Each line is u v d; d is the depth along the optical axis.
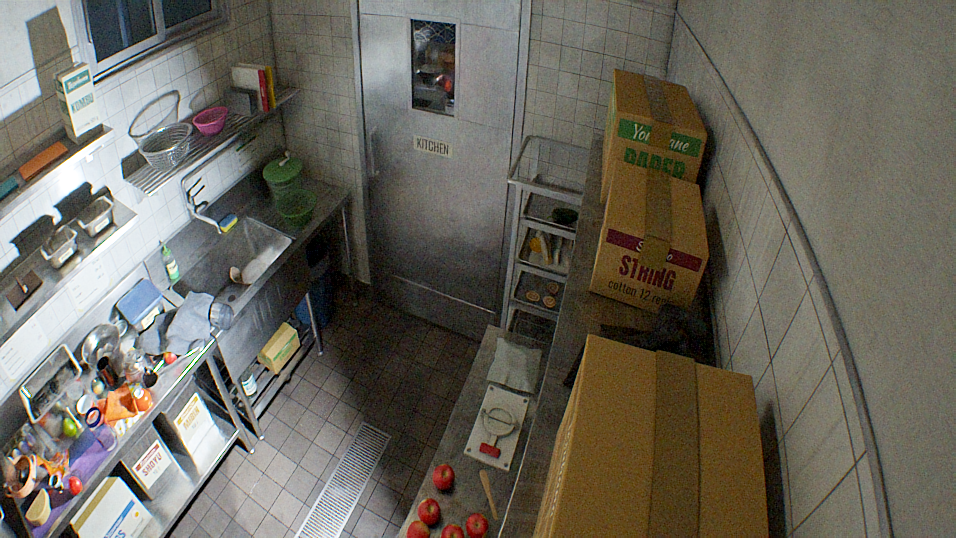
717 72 0.827
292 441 2.168
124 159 1.661
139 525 1.397
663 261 0.632
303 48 2.416
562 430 0.453
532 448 0.509
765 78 0.537
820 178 0.339
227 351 1.790
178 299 1.859
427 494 1.234
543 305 1.870
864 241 0.238
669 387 0.369
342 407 2.369
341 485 1.988
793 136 0.422
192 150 1.856
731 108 0.705
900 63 0.189
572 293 0.729
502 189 2.216
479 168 2.228
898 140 0.195
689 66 1.153
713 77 0.862
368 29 2.176
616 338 0.605
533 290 1.946
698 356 0.585
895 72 0.198
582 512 0.288
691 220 0.661
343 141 2.570
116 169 1.625
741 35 0.671
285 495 1.912
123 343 1.604
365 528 1.813
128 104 1.631
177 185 2.005
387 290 2.949
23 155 1.140
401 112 2.300
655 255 0.636
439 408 2.379
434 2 1.959
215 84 2.135
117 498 1.335
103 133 1.309
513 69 1.928
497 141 2.118
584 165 1.959
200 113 2.004
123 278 1.722
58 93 1.208
